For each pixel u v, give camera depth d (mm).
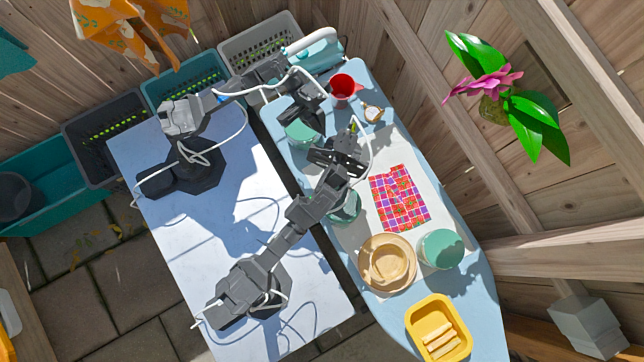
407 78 1531
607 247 780
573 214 1046
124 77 1925
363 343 2082
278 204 1507
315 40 1282
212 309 1391
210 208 1504
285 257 1474
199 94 1578
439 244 1177
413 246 1292
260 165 1531
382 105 1371
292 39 2198
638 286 966
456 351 1203
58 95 1807
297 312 1442
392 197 1301
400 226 1301
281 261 1472
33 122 1882
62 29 1511
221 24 1942
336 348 2077
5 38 1297
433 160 1707
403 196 1316
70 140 1938
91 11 963
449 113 1282
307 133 1234
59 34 1524
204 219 1497
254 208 1504
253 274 1012
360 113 1366
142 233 2175
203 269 1467
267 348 1422
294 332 1431
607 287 1075
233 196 1511
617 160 776
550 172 1044
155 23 1251
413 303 1263
